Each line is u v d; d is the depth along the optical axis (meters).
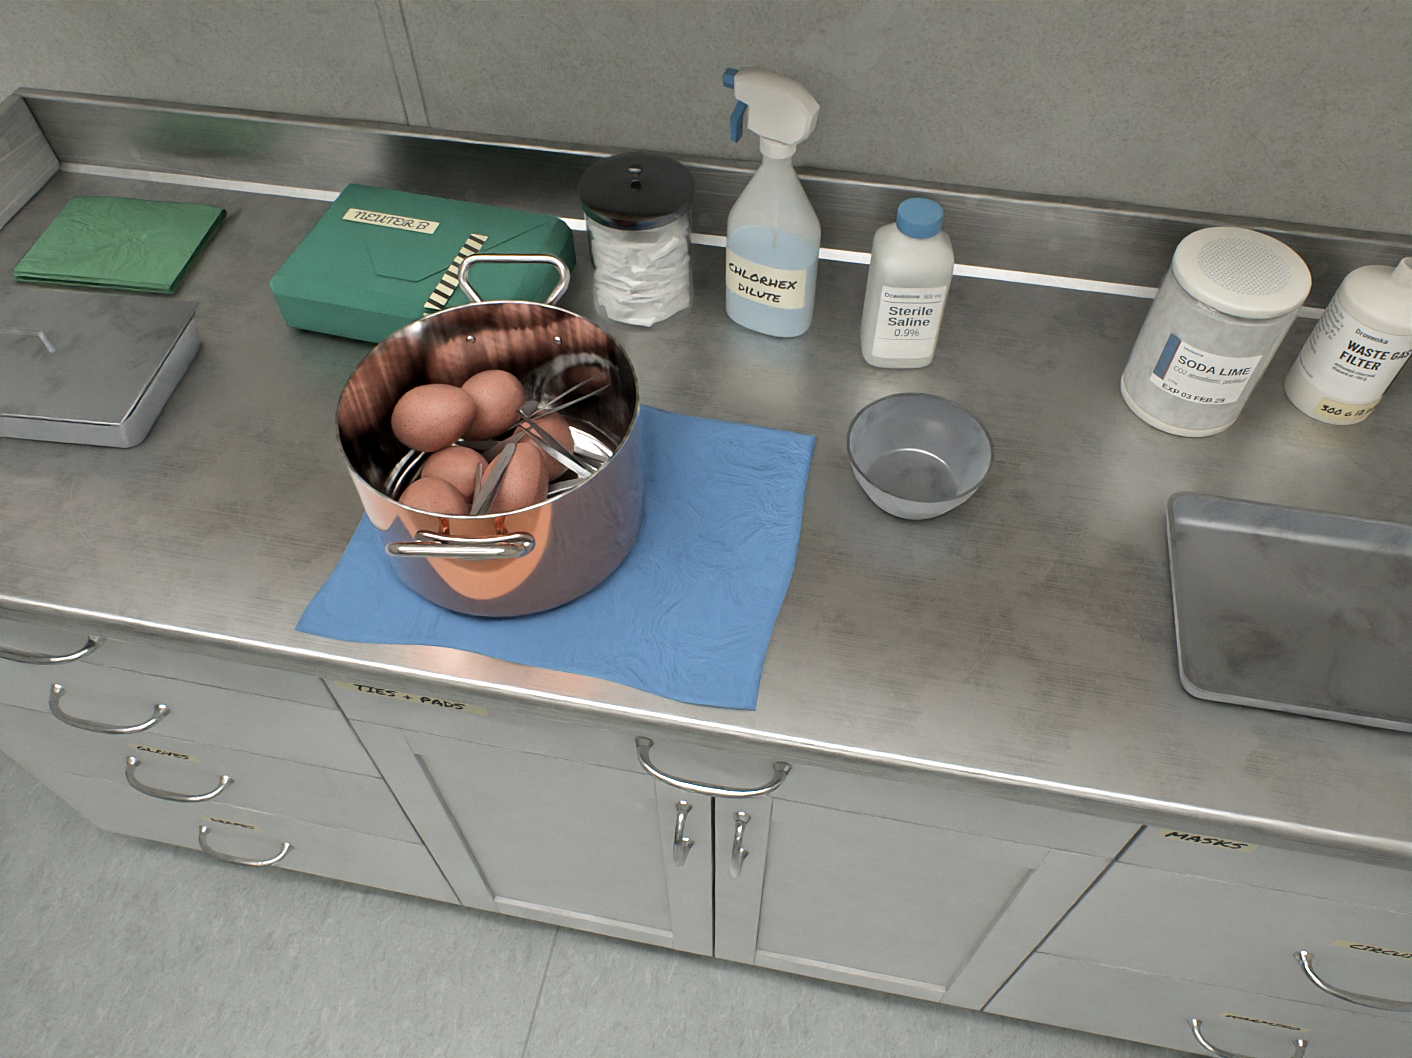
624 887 1.334
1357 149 0.994
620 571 0.924
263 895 1.657
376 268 1.068
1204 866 0.929
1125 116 1.015
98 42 1.179
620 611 0.899
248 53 1.153
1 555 0.941
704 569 0.925
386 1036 1.529
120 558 0.938
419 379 0.943
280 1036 1.530
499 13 1.059
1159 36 0.950
